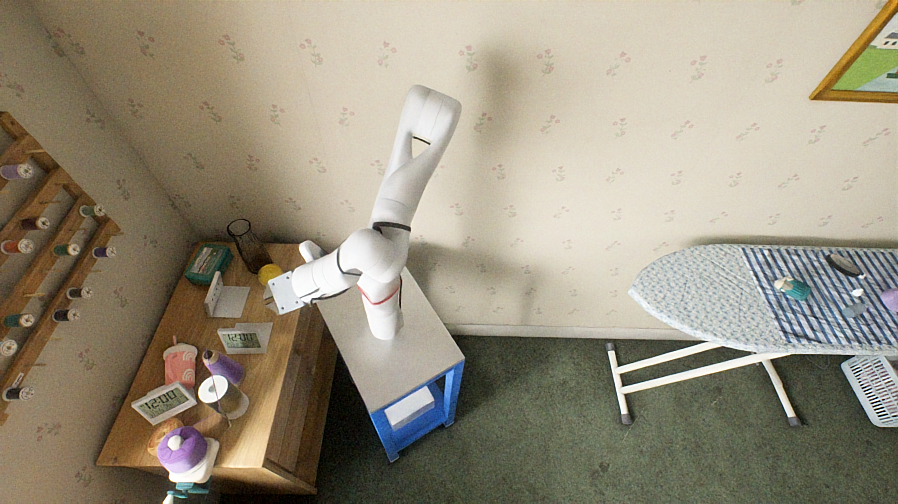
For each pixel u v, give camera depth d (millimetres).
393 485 1749
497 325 2090
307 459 1731
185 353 1167
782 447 1900
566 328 2104
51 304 921
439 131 802
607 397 2000
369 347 1230
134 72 998
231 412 1086
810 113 1080
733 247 1427
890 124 1106
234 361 1161
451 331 2122
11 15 841
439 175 1265
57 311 916
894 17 880
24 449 894
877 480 1835
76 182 1002
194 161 1226
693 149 1178
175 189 1321
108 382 1119
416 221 1442
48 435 949
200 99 1057
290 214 1416
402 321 1243
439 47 944
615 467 1823
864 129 1119
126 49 952
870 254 1431
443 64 977
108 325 1113
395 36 925
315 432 1793
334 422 1885
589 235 1500
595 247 1559
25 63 872
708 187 1300
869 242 1524
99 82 1020
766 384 2070
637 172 1250
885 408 1913
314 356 1591
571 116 1091
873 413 1968
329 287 740
